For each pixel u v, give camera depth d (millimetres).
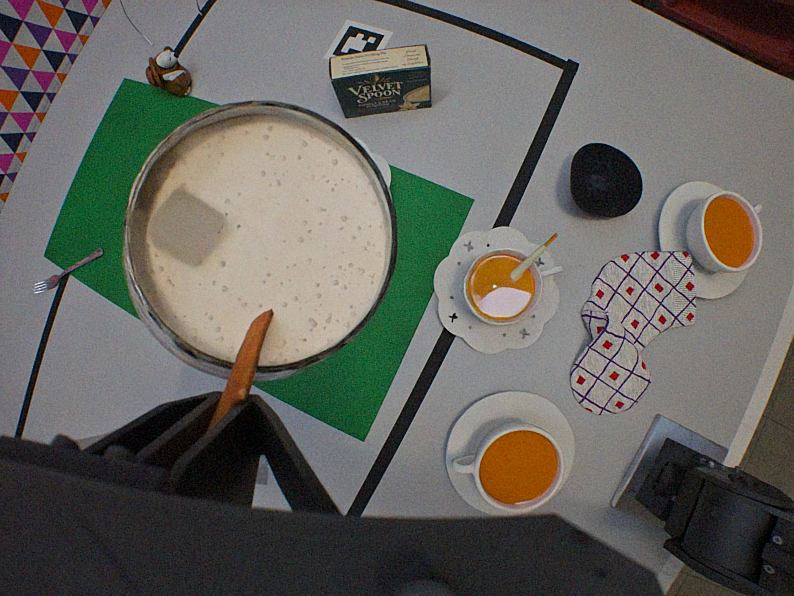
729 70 467
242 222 124
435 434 488
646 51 482
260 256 126
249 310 125
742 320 453
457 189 500
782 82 458
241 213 124
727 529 271
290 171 129
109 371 537
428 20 515
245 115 123
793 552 240
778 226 451
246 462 91
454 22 511
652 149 476
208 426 87
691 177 469
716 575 266
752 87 463
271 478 506
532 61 498
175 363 526
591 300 471
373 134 514
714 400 452
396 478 490
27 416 553
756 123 460
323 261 133
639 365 436
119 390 534
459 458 442
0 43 472
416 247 499
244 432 90
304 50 531
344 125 518
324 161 133
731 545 266
